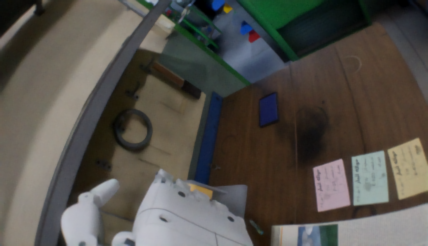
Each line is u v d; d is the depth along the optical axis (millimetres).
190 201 119
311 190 385
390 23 1156
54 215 175
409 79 299
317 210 352
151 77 598
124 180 448
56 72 410
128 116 508
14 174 276
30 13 361
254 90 708
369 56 403
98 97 267
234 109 746
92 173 396
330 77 478
